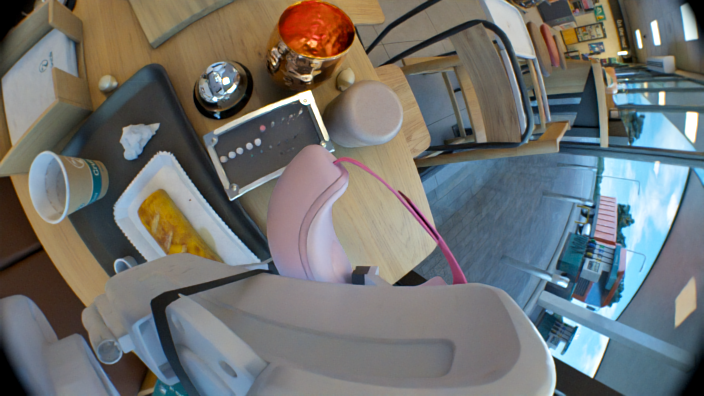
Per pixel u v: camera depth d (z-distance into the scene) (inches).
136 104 6.18
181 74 7.18
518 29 18.56
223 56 7.99
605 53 108.90
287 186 4.24
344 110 8.38
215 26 7.26
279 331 2.18
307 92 8.18
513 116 17.04
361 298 2.96
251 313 2.39
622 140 14.74
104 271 6.06
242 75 7.80
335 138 10.74
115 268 5.85
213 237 9.26
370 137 8.89
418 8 17.90
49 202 2.66
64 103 2.73
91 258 5.55
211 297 2.59
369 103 8.56
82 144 4.66
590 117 20.28
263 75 9.19
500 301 2.10
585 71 37.95
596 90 15.59
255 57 8.76
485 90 18.54
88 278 5.33
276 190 4.47
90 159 5.15
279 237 4.36
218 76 6.71
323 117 10.80
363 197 12.74
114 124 5.69
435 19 47.01
